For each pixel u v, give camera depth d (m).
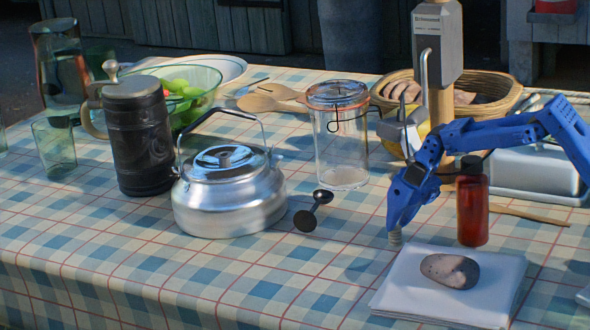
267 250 1.266
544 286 1.114
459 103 1.602
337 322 1.087
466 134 1.098
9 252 1.352
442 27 1.279
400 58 4.323
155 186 1.464
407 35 4.233
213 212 1.289
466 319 1.040
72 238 1.356
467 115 1.532
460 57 1.335
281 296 1.149
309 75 1.948
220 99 1.874
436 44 1.291
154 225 1.373
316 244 1.269
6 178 1.603
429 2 1.299
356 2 3.939
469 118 1.128
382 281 1.159
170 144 1.472
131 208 1.438
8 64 4.949
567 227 1.241
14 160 1.679
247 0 4.506
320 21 4.095
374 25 4.025
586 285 1.107
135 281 1.232
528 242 1.216
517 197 1.331
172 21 4.814
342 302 1.122
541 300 1.086
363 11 3.965
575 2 3.420
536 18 3.438
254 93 1.821
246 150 1.367
